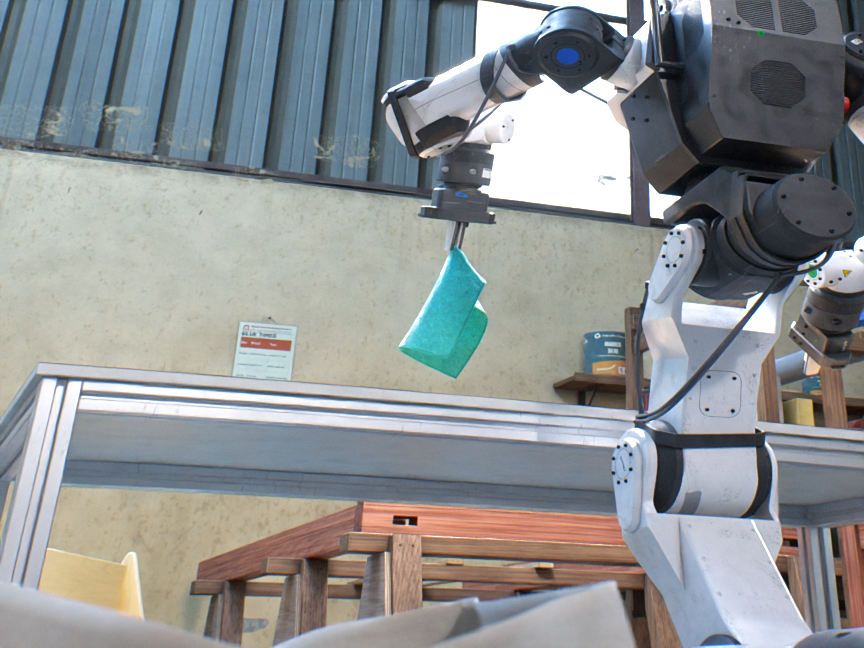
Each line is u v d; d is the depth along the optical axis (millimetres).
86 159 5511
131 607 4042
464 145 2389
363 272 5661
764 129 1903
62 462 1820
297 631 3432
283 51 6201
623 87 2074
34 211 5339
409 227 5832
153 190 5538
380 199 5852
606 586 646
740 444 1873
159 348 5236
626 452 1883
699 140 1924
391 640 815
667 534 1803
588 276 6001
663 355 1951
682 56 1999
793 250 1778
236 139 5878
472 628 818
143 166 5574
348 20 6366
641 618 3876
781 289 1916
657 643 3713
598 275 6020
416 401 2015
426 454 2470
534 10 6754
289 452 2467
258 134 5924
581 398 5695
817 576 2968
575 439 2083
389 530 2994
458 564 3707
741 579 1740
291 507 5110
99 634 524
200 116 5877
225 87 6015
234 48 6126
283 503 5108
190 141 5804
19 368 5038
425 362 2325
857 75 2108
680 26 2029
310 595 3494
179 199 5555
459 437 2035
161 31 6020
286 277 5541
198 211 5556
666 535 1802
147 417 1913
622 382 5561
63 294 5219
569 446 2107
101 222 5403
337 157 5995
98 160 5526
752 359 1915
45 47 5800
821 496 2890
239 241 5550
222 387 1930
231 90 6006
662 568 1800
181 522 4962
